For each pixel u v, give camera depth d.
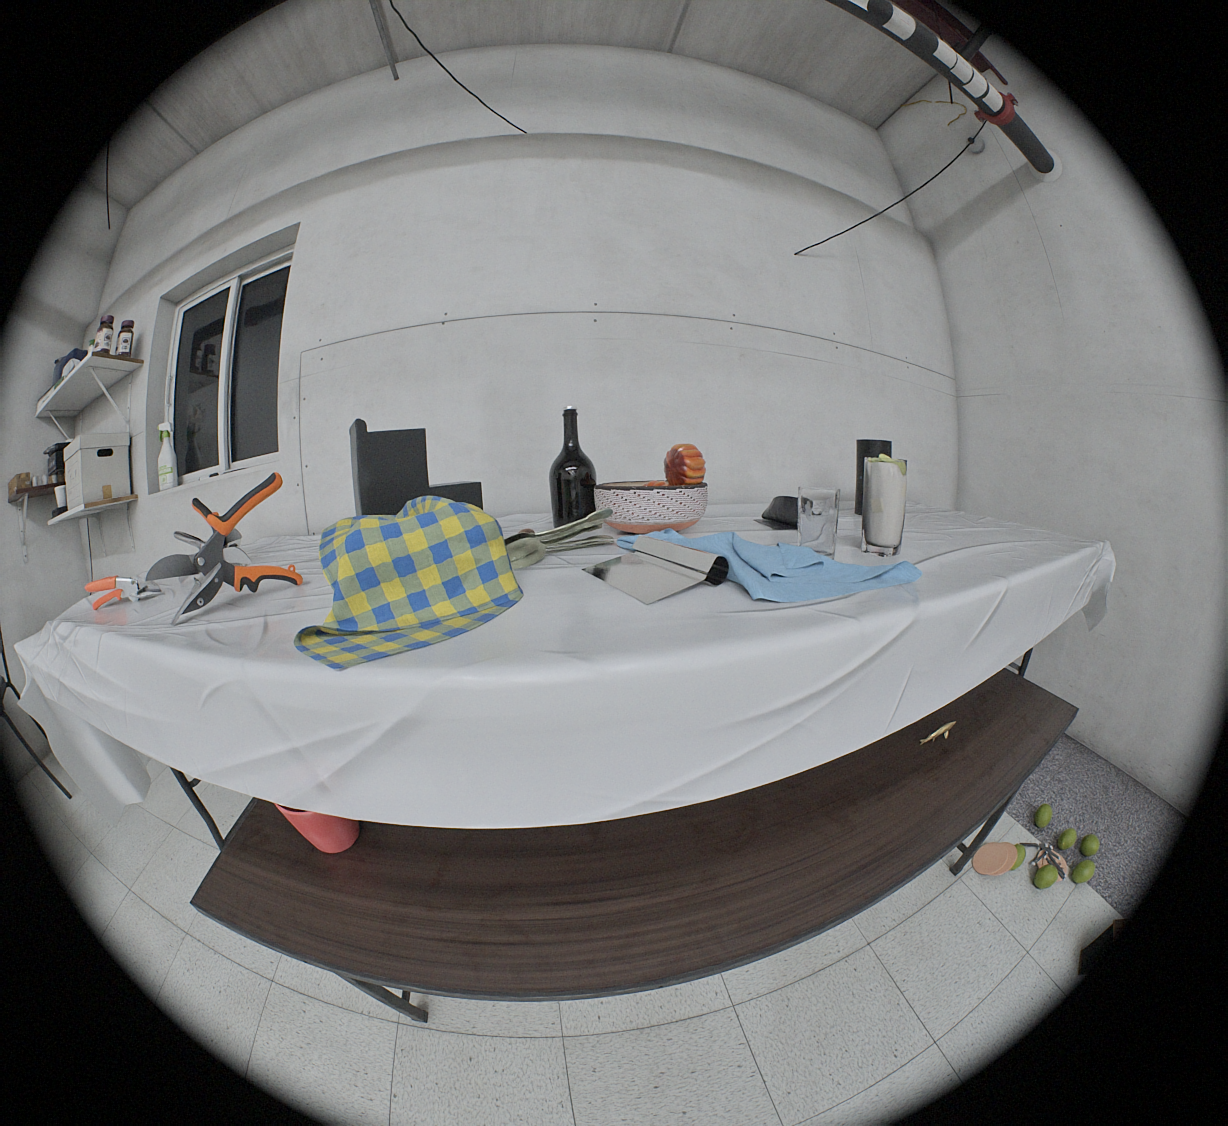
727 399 1.015
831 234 0.935
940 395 1.126
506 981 0.192
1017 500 0.913
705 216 0.882
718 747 0.260
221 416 0.867
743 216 0.893
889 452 0.769
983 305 0.850
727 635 0.261
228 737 0.197
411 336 0.854
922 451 1.158
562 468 0.725
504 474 0.972
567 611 0.351
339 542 0.329
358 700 0.208
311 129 0.585
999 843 0.393
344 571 0.295
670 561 0.444
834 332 1.014
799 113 0.838
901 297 1.018
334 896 0.239
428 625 0.313
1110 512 0.487
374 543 0.309
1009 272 0.656
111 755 0.222
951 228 0.826
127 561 0.755
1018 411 0.840
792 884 0.282
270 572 0.388
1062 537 0.512
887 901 0.435
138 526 0.750
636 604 0.362
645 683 0.230
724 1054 0.214
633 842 0.378
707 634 0.269
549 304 0.893
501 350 0.903
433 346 0.871
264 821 0.304
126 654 0.163
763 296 0.962
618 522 0.671
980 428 1.050
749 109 0.826
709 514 0.947
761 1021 0.267
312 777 0.214
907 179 0.899
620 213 0.853
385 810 0.224
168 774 0.575
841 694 0.268
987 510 1.072
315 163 0.657
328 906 0.223
